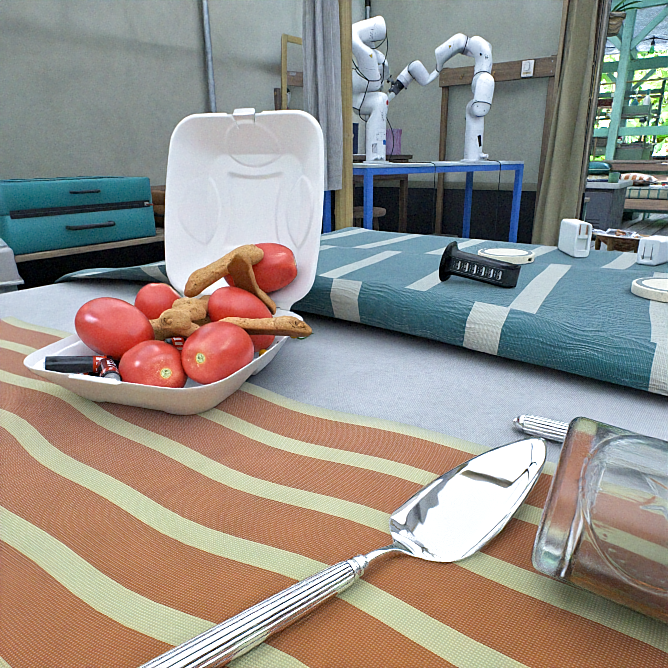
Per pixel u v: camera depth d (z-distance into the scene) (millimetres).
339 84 1362
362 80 2357
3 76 1994
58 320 655
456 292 746
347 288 578
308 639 215
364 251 1070
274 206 563
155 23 2427
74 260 2337
